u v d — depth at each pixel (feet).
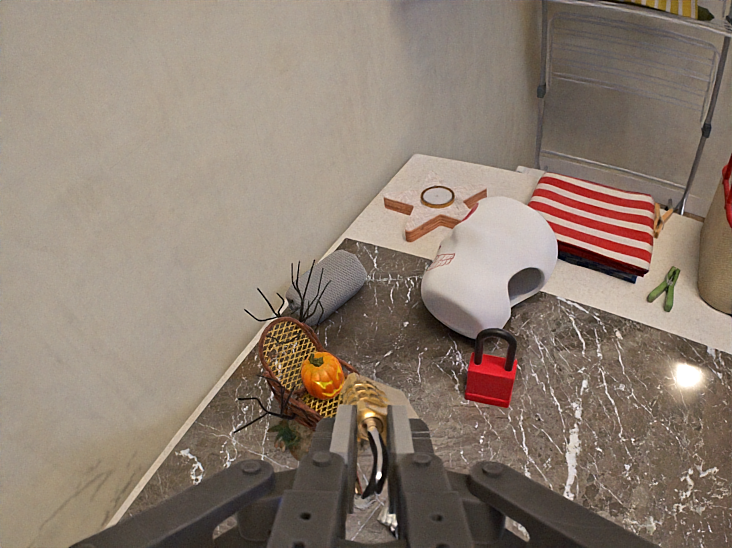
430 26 2.107
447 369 1.364
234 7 1.071
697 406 1.102
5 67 0.629
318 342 1.226
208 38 1.047
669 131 4.717
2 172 0.715
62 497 1.063
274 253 1.640
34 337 0.899
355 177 1.963
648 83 4.441
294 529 0.259
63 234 0.899
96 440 1.143
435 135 2.599
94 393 1.104
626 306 1.402
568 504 0.295
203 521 0.291
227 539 0.351
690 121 4.429
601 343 1.321
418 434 0.456
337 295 1.503
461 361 1.375
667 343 1.267
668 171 5.122
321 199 1.791
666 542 0.884
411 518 0.270
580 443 1.122
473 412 1.252
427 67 2.229
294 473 0.381
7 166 0.720
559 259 1.602
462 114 2.902
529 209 1.289
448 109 2.658
